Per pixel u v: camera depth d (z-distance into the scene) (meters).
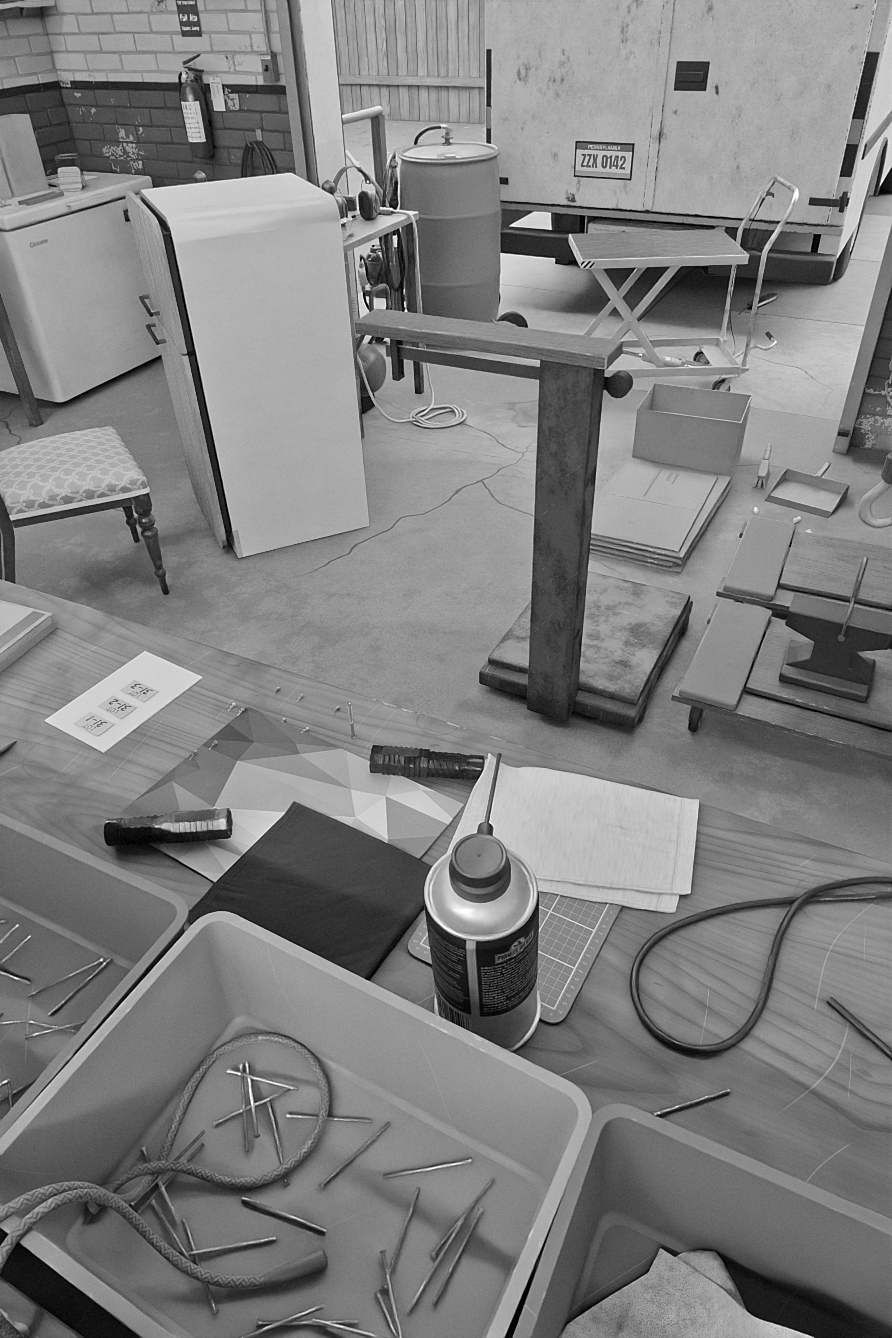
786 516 3.289
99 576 3.101
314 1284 0.678
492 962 0.713
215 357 2.734
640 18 4.197
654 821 1.025
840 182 4.263
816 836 2.107
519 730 2.424
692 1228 0.674
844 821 2.140
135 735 1.177
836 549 2.853
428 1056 0.723
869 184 4.978
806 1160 0.741
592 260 3.763
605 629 2.606
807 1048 0.817
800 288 5.466
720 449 3.444
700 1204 0.653
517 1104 0.693
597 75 4.413
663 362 4.248
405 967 0.895
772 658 2.426
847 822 2.137
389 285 4.619
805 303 5.235
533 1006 0.813
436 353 2.045
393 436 3.939
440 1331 0.652
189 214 2.525
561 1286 0.604
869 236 6.391
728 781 2.254
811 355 4.569
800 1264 0.636
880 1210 0.710
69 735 1.181
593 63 4.391
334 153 4.190
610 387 1.894
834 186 4.233
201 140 4.165
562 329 4.993
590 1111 0.641
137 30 4.108
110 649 1.327
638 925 0.925
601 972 0.884
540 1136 0.700
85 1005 0.866
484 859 0.693
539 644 2.282
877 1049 0.814
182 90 4.055
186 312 2.647
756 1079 0.796
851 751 2.324
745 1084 0.793
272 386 2.861
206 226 2.526
